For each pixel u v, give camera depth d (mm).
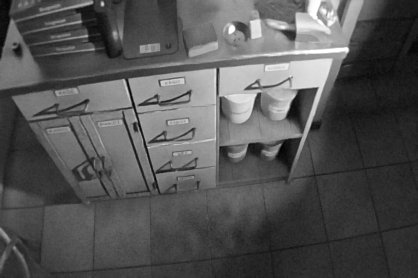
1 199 1791
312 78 1142
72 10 892
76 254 1682
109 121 1209
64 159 1371
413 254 1646
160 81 1076
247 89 1154
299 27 1037
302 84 1162
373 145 1902
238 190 1810
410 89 2057
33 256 1675
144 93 1114
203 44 978
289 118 1487
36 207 1782
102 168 1447
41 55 994
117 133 1274
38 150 1921
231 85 1131
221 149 1749
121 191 1629
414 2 1649
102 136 1278
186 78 1082
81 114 1161
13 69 1003
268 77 1118
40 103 1086
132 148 1363
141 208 1778
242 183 1825
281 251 1679
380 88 2059
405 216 1729
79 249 1693
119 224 1745
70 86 1005
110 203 1790
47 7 862
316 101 1279
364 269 1629
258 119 1487
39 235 1720
